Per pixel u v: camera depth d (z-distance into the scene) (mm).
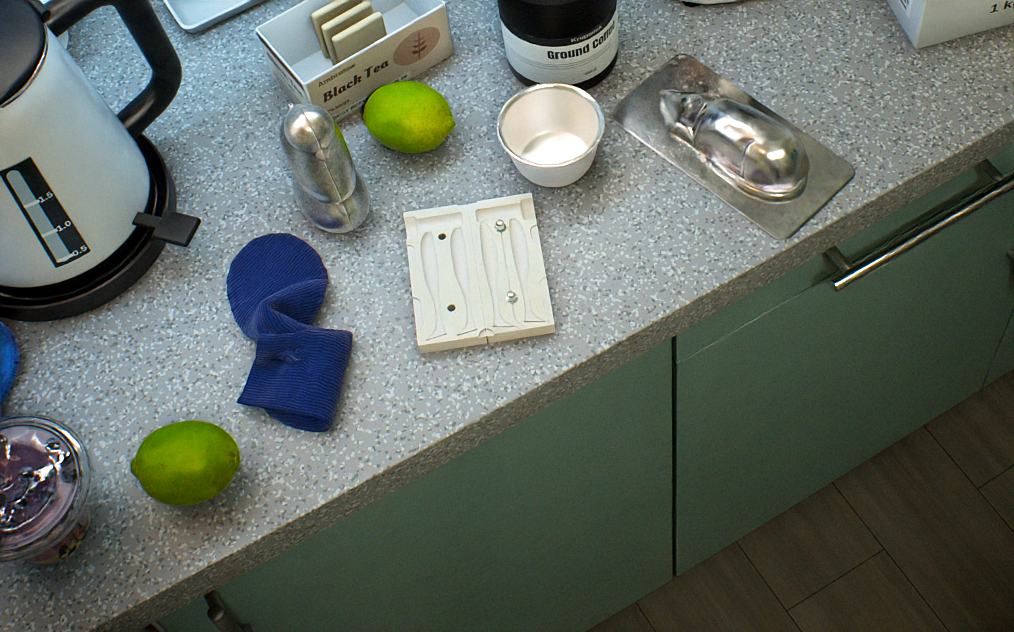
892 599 1779
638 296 1047
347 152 1059
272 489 973
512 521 1274
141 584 936
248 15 1240
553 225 1089
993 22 1169
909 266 1342
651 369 1194
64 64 978
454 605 1351
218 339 1047
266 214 1112
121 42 1231
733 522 1629
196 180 1136
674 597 1801
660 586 1811
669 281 1053
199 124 1171
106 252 1054
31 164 964
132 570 943
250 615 1130
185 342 1047
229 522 960
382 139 1110
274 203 1118
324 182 1048
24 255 1017
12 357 1033
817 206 1082
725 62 1174
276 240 1093
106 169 1027
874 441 1696
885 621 1763
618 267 1063
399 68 1165
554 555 1395
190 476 932
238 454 990
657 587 1656
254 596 1109
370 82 1154
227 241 1099
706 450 1407
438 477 1127
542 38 1103
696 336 1195
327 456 985
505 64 1188
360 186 1092
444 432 991
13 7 965
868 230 1228
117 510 970
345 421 1001
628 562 1532
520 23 1100
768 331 1271
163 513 966
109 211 1040
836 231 1089
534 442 1176
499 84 1176
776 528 1847
